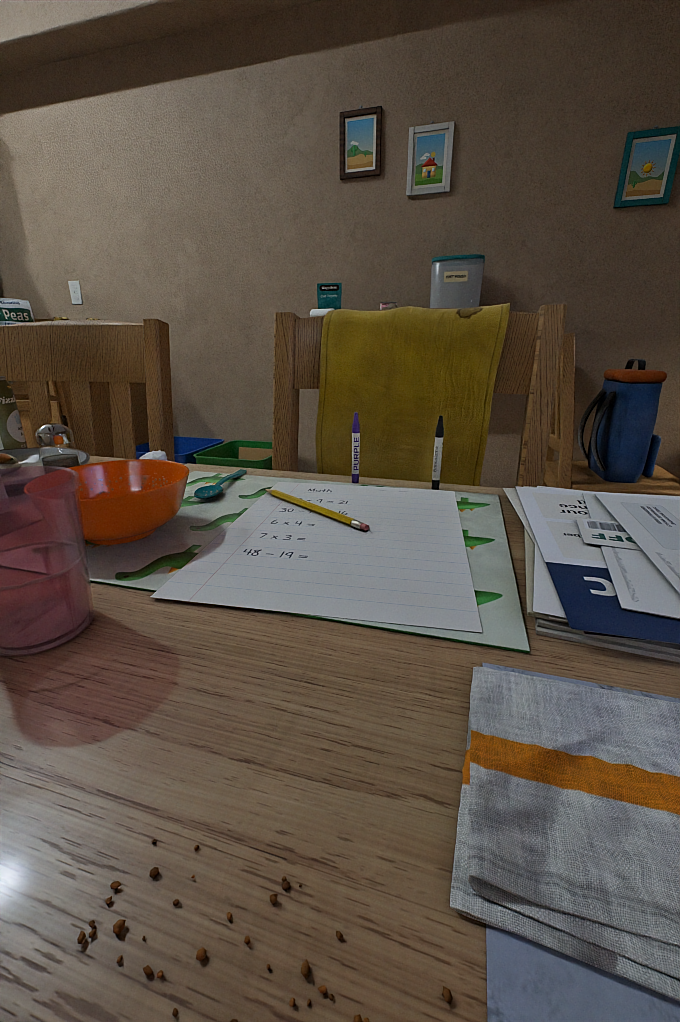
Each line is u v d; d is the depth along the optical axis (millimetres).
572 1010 112
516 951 123
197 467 631
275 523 419
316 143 1797
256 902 134
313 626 268
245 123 1847
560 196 1629
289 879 140
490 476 2045
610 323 1715
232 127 1867
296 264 1978
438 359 572
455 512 447
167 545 374
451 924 129
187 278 2146
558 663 236
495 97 1588
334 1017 111
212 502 480
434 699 212
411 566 335
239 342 2179
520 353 551
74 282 2326
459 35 1560
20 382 1864
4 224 2336
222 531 403
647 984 114
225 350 2215
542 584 292
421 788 169
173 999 114
